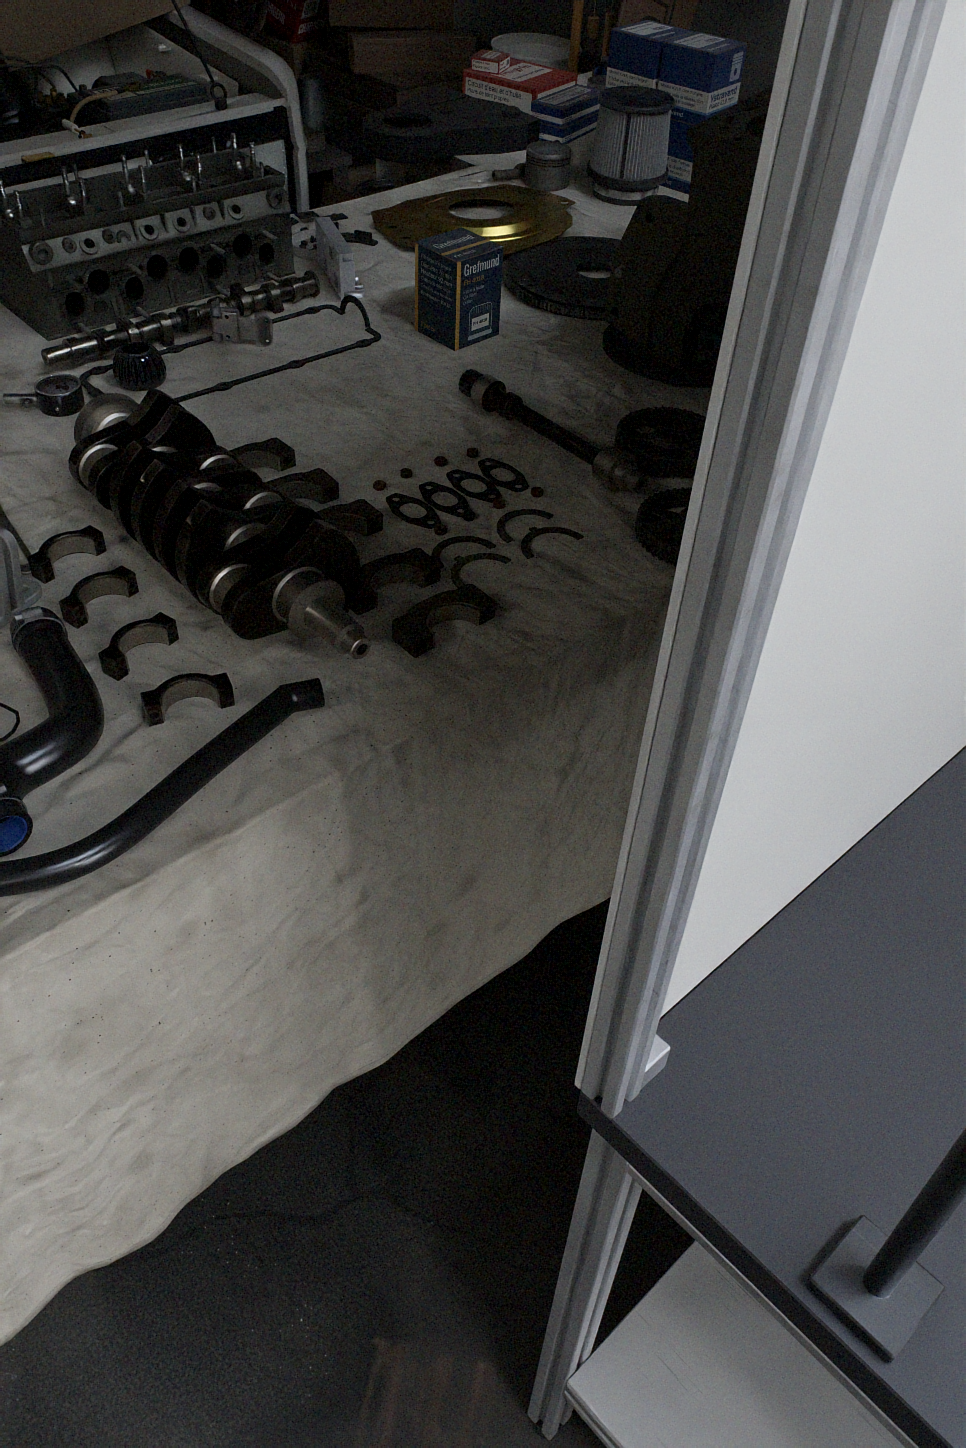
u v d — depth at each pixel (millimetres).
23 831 891
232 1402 1315
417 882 1154
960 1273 714
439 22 3873
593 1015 728
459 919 1264
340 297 1669
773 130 367
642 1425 1110
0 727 996
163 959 941
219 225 1606
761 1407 1126
